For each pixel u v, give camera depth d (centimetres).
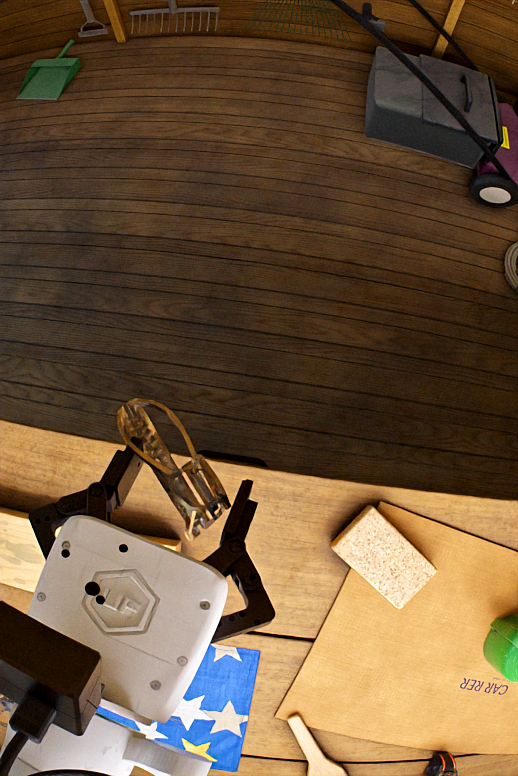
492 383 146.8
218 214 152.2
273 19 137.9
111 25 151.6
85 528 27.4
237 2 138.6
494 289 149.7
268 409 146.3
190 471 30.9
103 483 31.4
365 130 140.4
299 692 54.8
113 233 151.9
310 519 57.3
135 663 23.3
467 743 53.4
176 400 146.7
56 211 153.0
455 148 133.9
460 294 149.5
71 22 145.4
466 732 53.6
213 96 157.2
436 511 57.3
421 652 55.2
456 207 152.5
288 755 54.0
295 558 56.9
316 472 144.5
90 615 24.4
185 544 57.1
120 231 151.9
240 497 31.6
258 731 54.5
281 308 149.1
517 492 143.4
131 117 156.6
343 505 57.4
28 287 150.4
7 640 13.6
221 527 57.3
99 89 158.5
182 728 54.4
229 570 30.6
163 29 156.9
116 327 148.8
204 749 54.1
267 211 152.2
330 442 145.3
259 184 153.2
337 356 147.7
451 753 53.6
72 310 149.5
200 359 147.8
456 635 55.3
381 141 155.0
